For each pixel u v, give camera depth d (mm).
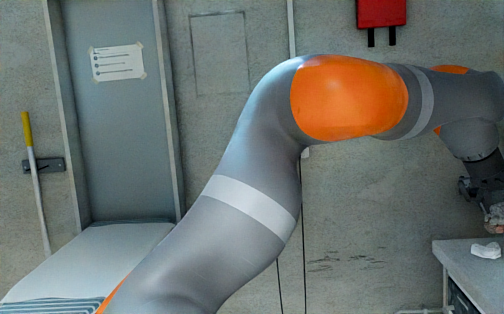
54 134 1836
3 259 1952
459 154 913
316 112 586
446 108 762
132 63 1754
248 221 538
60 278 1306
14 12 1756
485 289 978
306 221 1842
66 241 1919
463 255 1157
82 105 1798
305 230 1849
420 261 1845
